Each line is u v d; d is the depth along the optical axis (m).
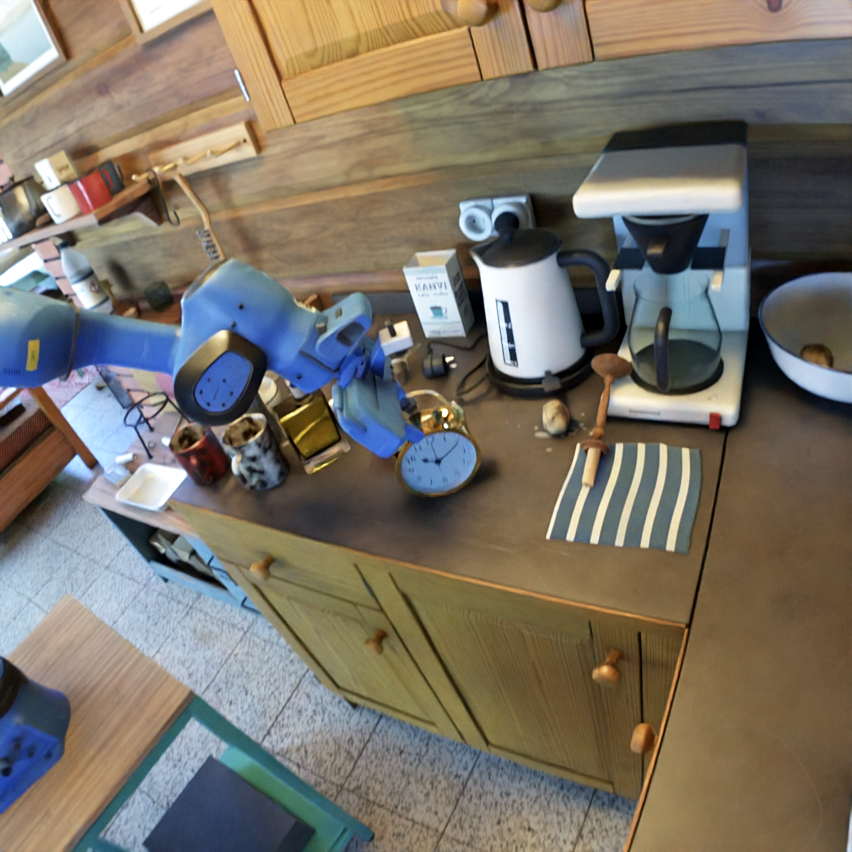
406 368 1.070
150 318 1.560
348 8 0.588
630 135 0.794
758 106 0.729
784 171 0.772
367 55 0.618
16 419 2.832
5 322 0.530
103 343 0.666
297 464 0.995
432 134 0.996
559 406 0.849
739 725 0.491
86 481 2.992
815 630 0.531
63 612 1.027
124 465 1.979
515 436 0.891
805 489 0.660
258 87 0.704
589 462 0.773
